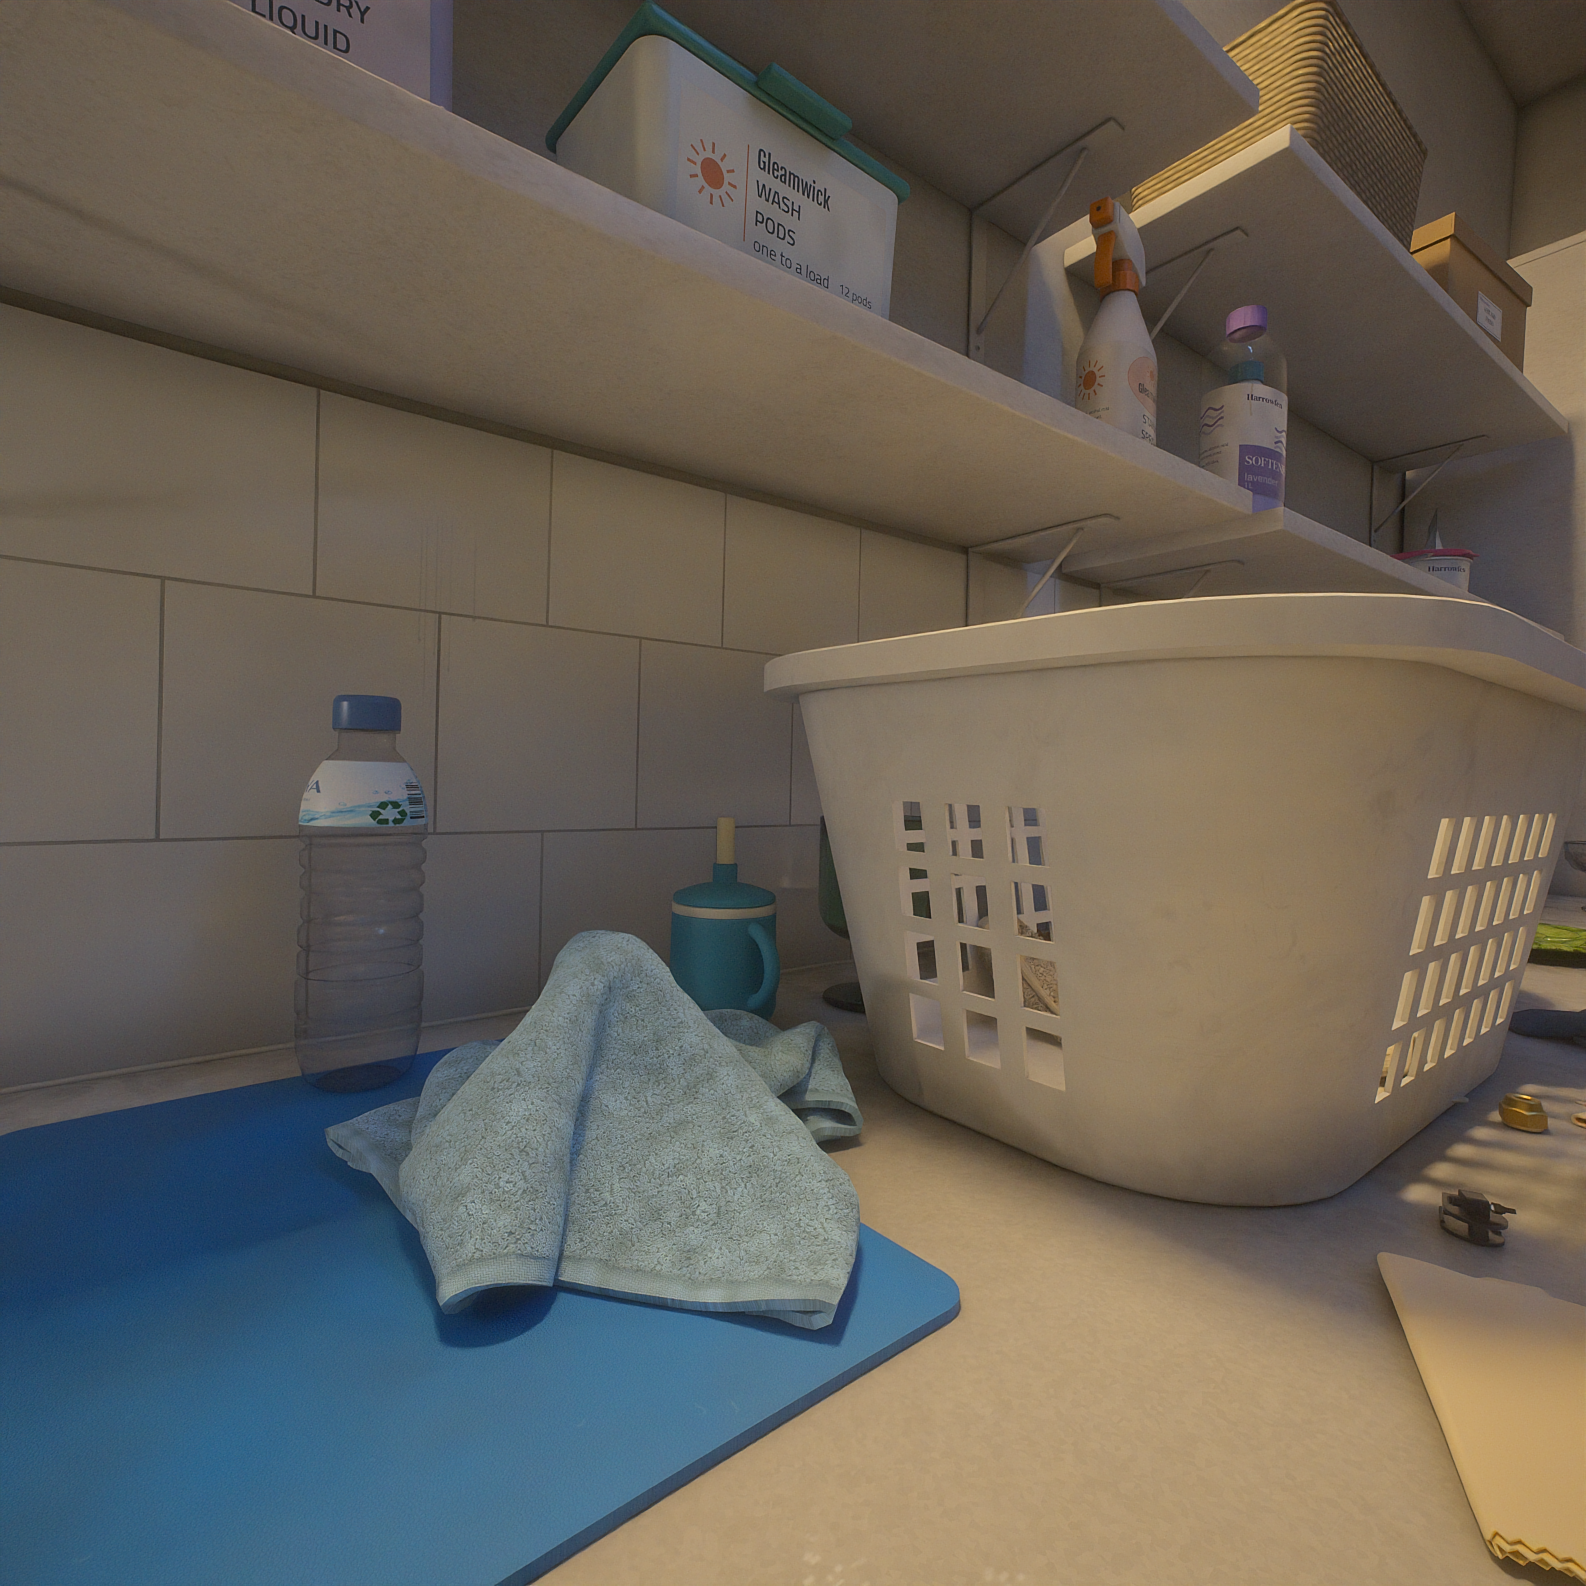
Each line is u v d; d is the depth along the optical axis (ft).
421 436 1.829
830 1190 0.977
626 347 1.567
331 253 1.300
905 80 2.376
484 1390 0.759
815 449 2.045
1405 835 1.064
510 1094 0.983
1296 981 1.059
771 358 1.598
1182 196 2.862
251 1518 0.633
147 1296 0.886
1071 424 1.932
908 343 1.615
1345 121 2.978
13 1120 1.338
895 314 2.704
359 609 1.762
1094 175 2.731
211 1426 0.717
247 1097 1.404
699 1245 0.928
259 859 1.662
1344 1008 1.086
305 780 1.708
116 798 1.527
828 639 2.532
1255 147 2.680
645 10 1.353
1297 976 1.058
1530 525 4.879
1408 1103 1.315
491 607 1.928
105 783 1.518
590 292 1.388
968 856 2.019
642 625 2.160
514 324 1.493
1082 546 2.839
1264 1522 0.667
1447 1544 0.657
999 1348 0.851
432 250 1.285
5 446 1.434
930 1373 0.813
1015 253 3.058
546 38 2.004
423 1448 0.695
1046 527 2.635
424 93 1.326
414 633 1.829
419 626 1.835
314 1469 0.675
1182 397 3.773
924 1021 1.844
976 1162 1.261
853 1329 0.853
